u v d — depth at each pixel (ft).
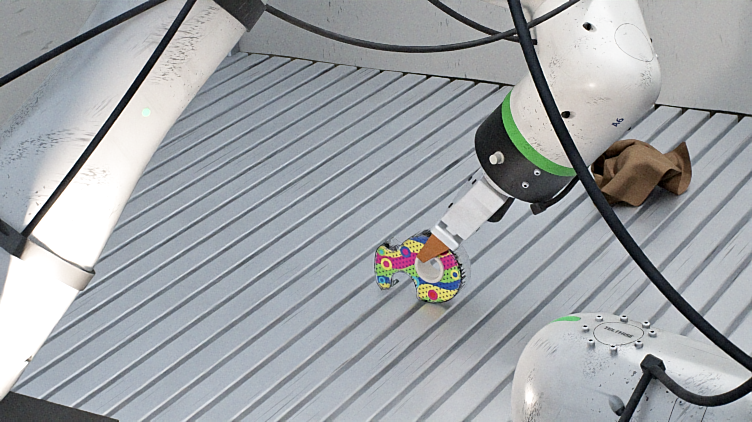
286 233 6.595
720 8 7.354
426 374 5.508
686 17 7.436
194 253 6.433
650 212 6.543
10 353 4.030
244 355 5.649
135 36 4.002
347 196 6.863
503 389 5.344
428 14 8.097
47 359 5.703
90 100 4.001
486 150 5.388
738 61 7.406
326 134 7.535
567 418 3.422
